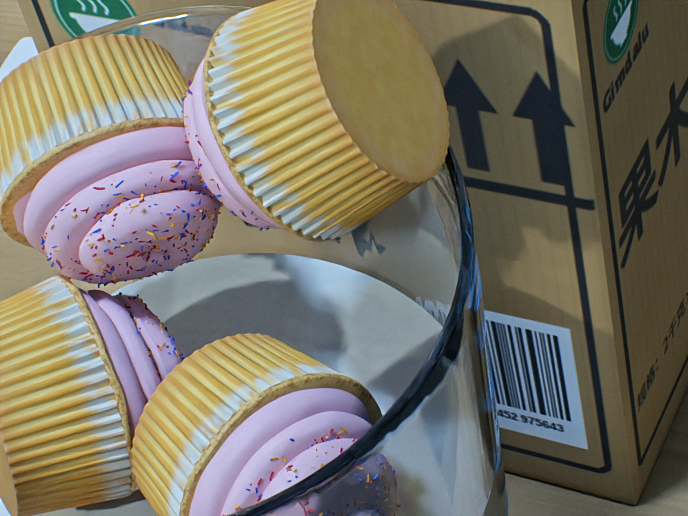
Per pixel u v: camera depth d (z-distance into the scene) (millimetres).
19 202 455
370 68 430
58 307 456
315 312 524
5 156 454
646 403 617
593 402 599
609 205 537
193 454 424
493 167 536
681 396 658
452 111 527
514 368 605
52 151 442
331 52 419
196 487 422
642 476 631
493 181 541
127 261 454
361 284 529
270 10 433
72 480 454
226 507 418
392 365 506
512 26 491
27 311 457
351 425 432
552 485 647
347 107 416
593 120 509
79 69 453
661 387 630
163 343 462
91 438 447
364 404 446
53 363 446
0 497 480
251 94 420
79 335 451
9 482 452
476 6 492
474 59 507
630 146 544
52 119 447
